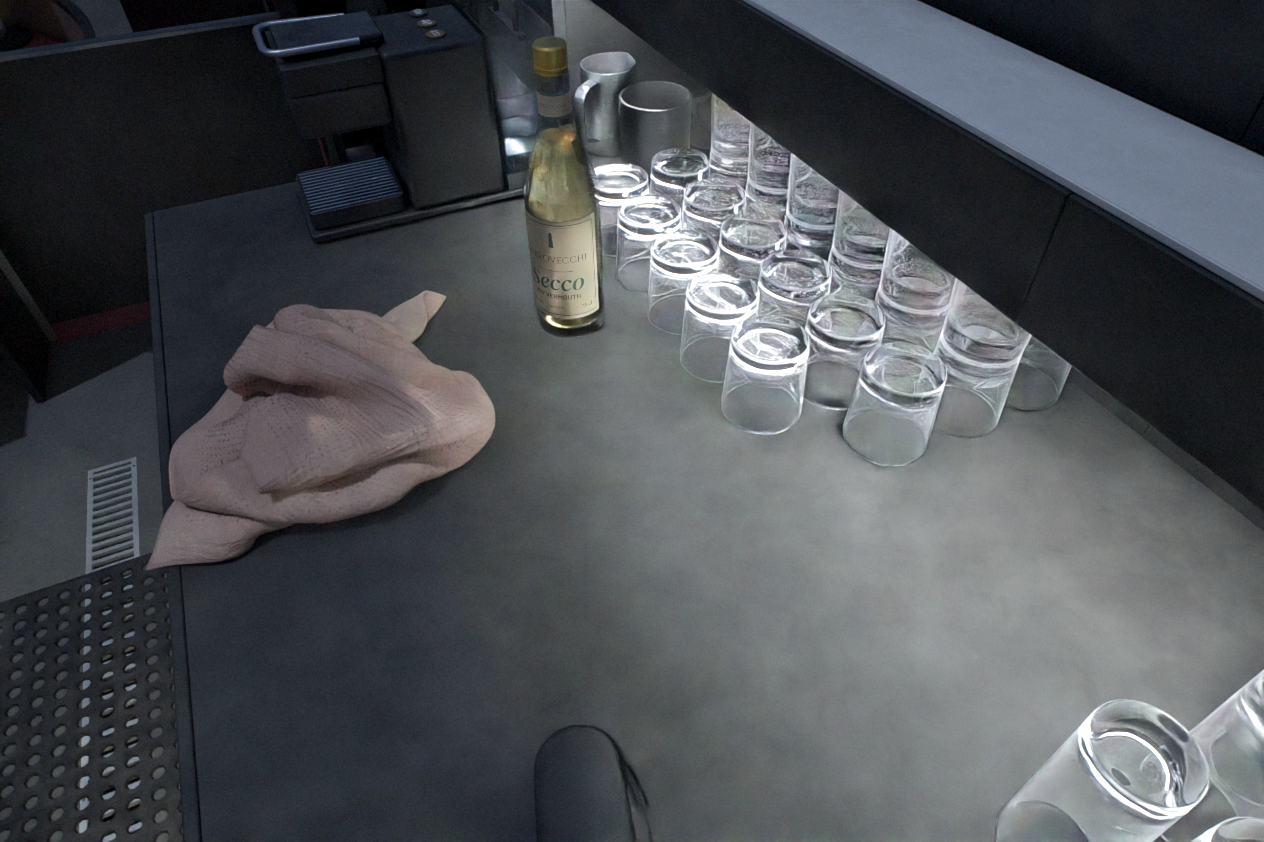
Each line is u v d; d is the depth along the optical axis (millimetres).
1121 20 571
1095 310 489
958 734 578
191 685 610
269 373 741
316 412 736
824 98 664
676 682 608
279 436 709
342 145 2125
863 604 655
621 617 649
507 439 793
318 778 560
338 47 921
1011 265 538
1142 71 569
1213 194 468
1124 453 772
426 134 1009
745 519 719
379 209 1054
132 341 2357
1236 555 686
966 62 612
